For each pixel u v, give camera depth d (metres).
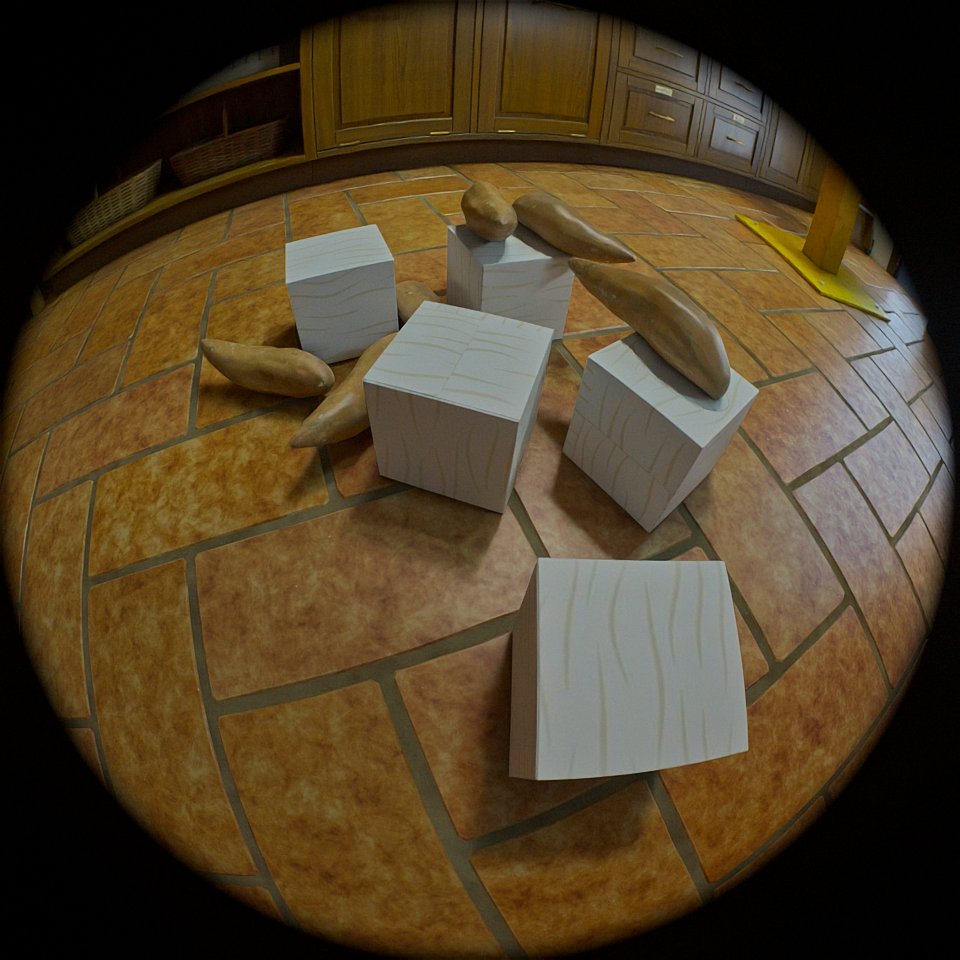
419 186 0.945
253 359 0.443
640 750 0.182
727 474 0.444
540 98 0.939
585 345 0.560
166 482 0.409
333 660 0.320
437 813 0.256
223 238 0.800
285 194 0.965
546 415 0.480
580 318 0.598
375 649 0.328
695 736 0.184
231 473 0.419
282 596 0.348
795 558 0.383
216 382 0.501
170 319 0.599
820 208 0.811
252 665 0.310
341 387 0.413
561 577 0.238
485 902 0.210
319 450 0.443
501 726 0.297
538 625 0.223
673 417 0.317
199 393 0.489
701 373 0.317
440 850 0.237
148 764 0.238
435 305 0.390
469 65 0.798
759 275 0.793
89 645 0.290
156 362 0.531
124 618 0.315
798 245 1.011
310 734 0.283
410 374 0.331
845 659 0.311
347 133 0.872
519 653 0.284
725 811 0.242
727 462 0.455
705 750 0.179
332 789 0.259
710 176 1.351
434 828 0.249
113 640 0.300
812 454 0.473
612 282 0.366
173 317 0.602
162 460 0.426
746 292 0.722
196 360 0.532
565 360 0.538
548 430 0.468
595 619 0.224
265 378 0.448
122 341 0.575
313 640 0.328
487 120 0.965
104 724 0.247
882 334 0.773
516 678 0.287
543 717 0.194
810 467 0.459
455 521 0.399
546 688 0.203
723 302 0.679
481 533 0.393
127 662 0.290
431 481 0.400
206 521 0.385
